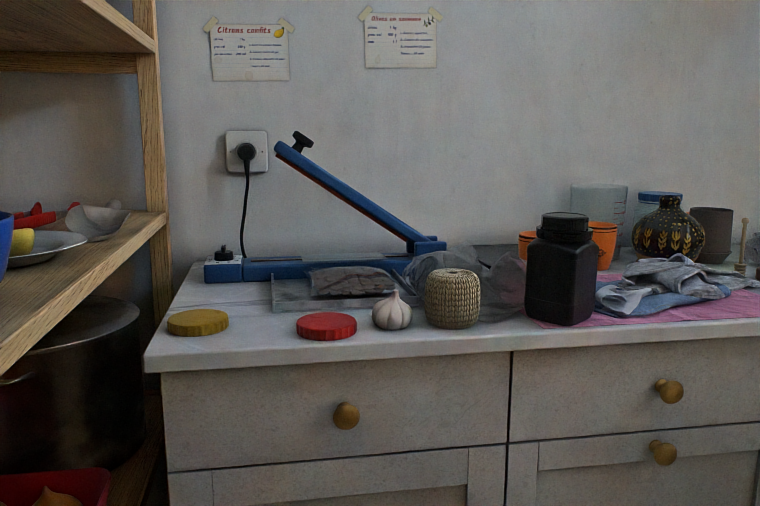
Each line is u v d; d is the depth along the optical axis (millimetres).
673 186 1419
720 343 887
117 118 1189
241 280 1082
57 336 886
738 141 1425
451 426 839
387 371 807
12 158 1172
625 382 873
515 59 1299
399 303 829
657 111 1377
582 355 852
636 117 1371
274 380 783
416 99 1280
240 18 1192
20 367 856
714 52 1373
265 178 1259
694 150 1411
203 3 1176
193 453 784
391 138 1287
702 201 1440
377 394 811
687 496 940
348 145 1275
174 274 1265
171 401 766
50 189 1194
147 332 1279
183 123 1212
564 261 820
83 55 1105
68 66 1104
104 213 964
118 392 961
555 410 862
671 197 1169
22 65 1092
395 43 1249
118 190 1215
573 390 861
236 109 1224
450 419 837
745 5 1364
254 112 1230
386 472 836
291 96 1237
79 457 917
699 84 1381
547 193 1370
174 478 786
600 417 877
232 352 752
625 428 888
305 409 798
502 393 843
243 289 1037
